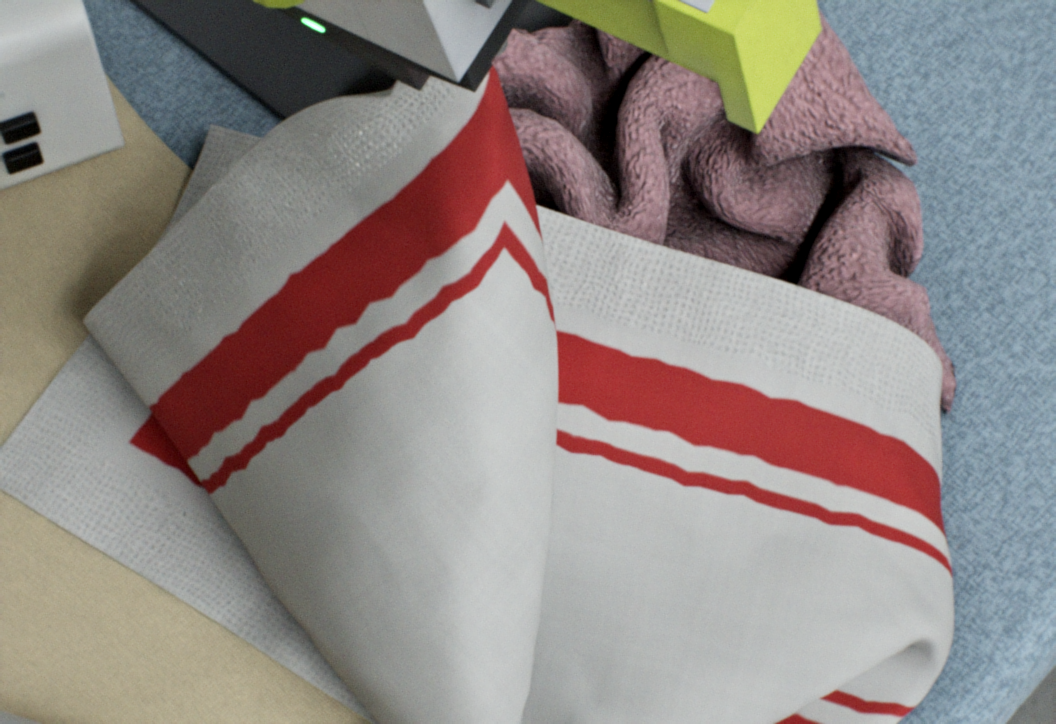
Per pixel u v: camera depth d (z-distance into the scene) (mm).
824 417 659
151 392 674
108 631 676
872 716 654
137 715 666
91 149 730
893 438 663
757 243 706
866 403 662
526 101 712
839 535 649
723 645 643
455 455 602
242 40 753
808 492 653
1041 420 695
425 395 596
